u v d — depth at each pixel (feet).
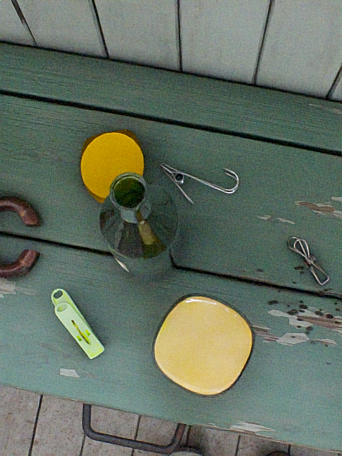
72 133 3.210
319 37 2.682
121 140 3.056
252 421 3.028
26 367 3.075
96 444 4.498
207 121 3.207
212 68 3.163
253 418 3.030
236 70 3.133
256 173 3.171
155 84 3.234
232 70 3.141
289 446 4.481
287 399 3.038
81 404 4.535
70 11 2.873
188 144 3.194
